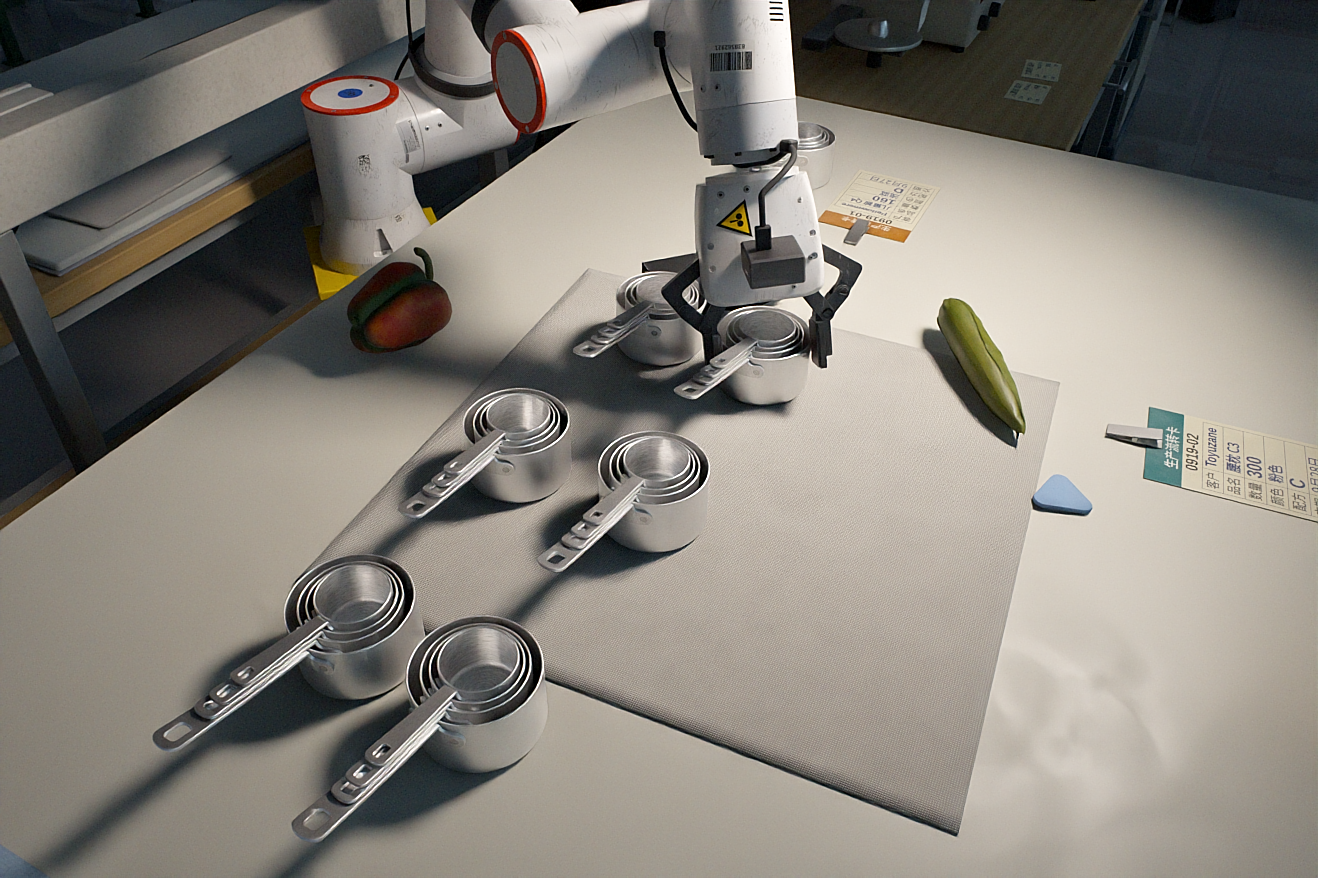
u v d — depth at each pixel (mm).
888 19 1659
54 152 995
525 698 619
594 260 1084
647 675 679
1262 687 679
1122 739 647
